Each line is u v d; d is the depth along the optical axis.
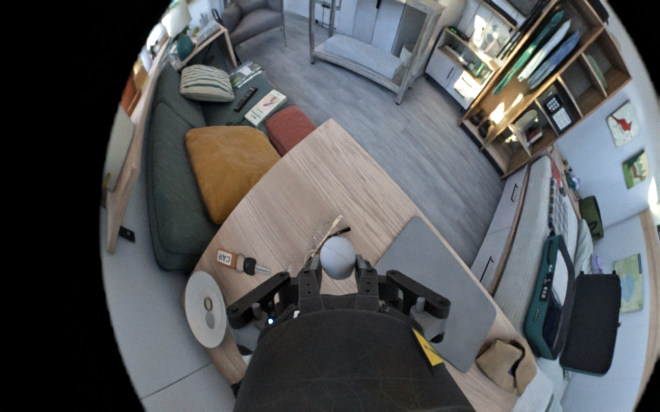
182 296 0.147
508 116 1.294
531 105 1.177
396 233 0.284
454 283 0.287
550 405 0.452
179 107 0.239
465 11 0.957
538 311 0.529
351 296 0.100
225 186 0.290
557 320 0.543
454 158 1.440
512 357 0.252
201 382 0.094
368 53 1.170
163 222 0.122
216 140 0.304
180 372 0.066
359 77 1.391
